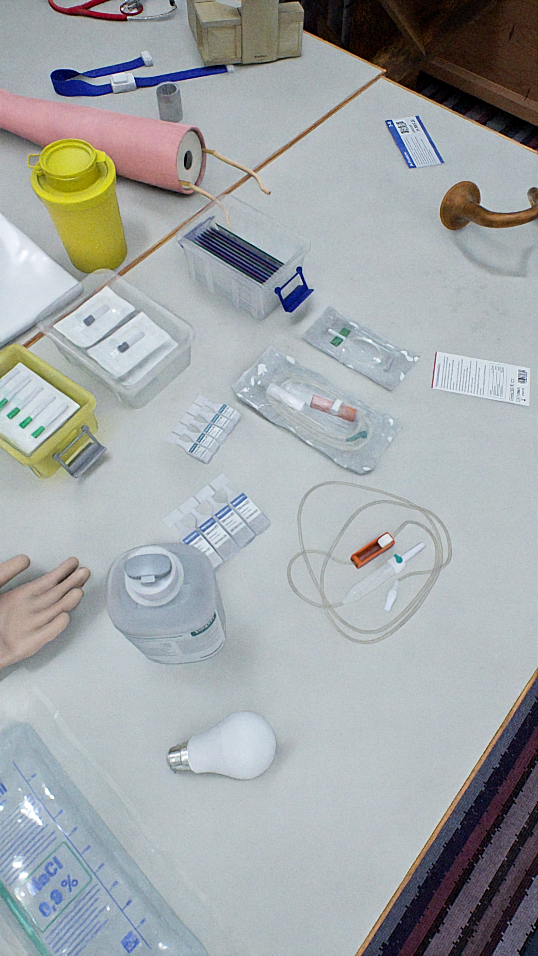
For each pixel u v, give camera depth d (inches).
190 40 45.07
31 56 44.00
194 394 30.95
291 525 27.77
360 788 22.99
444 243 35.89
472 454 29.51
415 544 27.41
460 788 23.03
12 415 27.67
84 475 28.83
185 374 31.50
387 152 39.55
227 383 31.27
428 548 27.33
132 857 21.93
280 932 20.98
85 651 25.17
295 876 21.72
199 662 25.01
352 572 26.79
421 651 25.29
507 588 26.53
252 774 21.65
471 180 38.40
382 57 77.32
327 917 21.18
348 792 22.93
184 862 21.88
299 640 25.45
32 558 26.96
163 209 36.99
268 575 26.70
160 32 45.51
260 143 39.85
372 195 37.70
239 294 32.64
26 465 26.44
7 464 29.06
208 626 19.92
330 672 24.88
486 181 38.37
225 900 21.38
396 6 67.98
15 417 27.89
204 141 36.48
